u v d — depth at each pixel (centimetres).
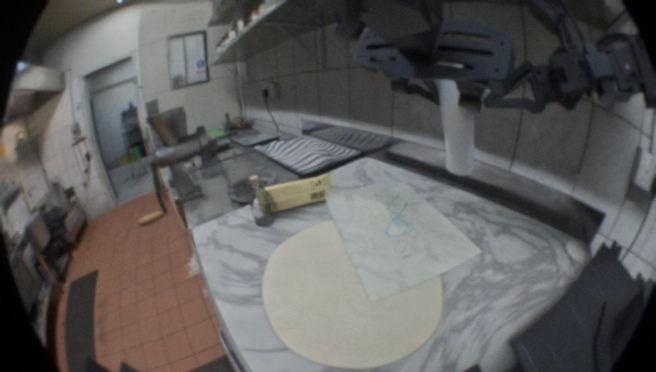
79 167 134.7
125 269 110.1
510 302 19.0
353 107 78.5
